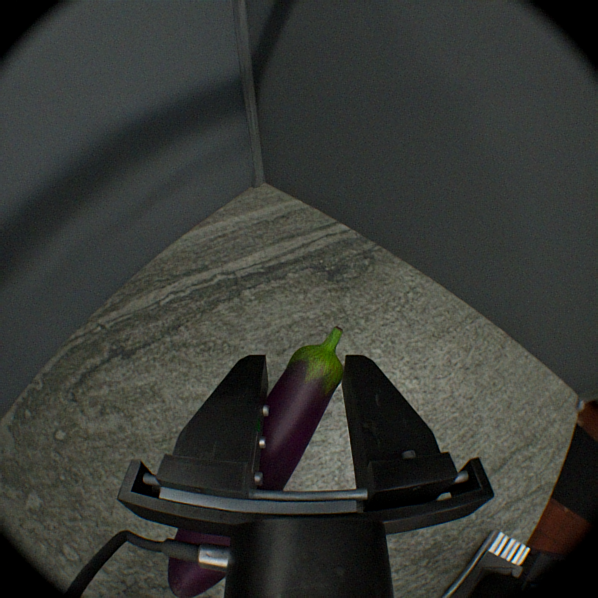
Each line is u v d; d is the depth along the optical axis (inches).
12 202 10.97
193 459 3.49
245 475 3.32
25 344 16.33
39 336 17.44
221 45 15.75
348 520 2.50
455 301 21.75
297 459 5.51
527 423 15.62
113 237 19.85
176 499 3.08
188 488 3.14
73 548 10.63
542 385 17.05
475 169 13.61
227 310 21.88
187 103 17.64
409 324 20.82
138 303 22.42
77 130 12.31
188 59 14.86
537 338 17.27
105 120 13.51
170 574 4.12
